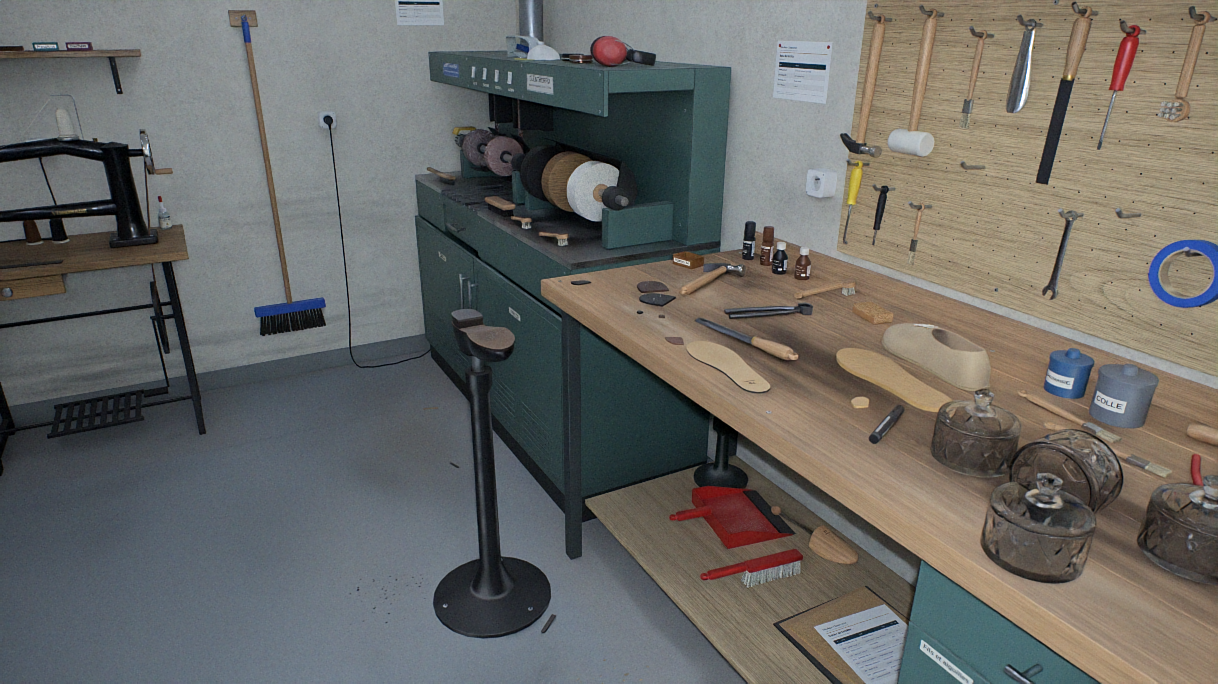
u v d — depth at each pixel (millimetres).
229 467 2923
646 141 2514
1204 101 1271
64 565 2395
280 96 3267
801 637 1817
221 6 3062
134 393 3271
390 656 2054
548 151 2685
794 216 2202
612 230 2366
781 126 2183
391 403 3417
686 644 2097
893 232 1880
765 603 1942
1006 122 1577
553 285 2056
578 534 2401
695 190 2362
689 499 2365
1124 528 1072
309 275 3574
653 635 2127
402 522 2605
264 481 2835
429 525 2589
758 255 2325
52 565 2394
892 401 1430
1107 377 1334
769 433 1332
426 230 3467
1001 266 1644
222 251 3366
